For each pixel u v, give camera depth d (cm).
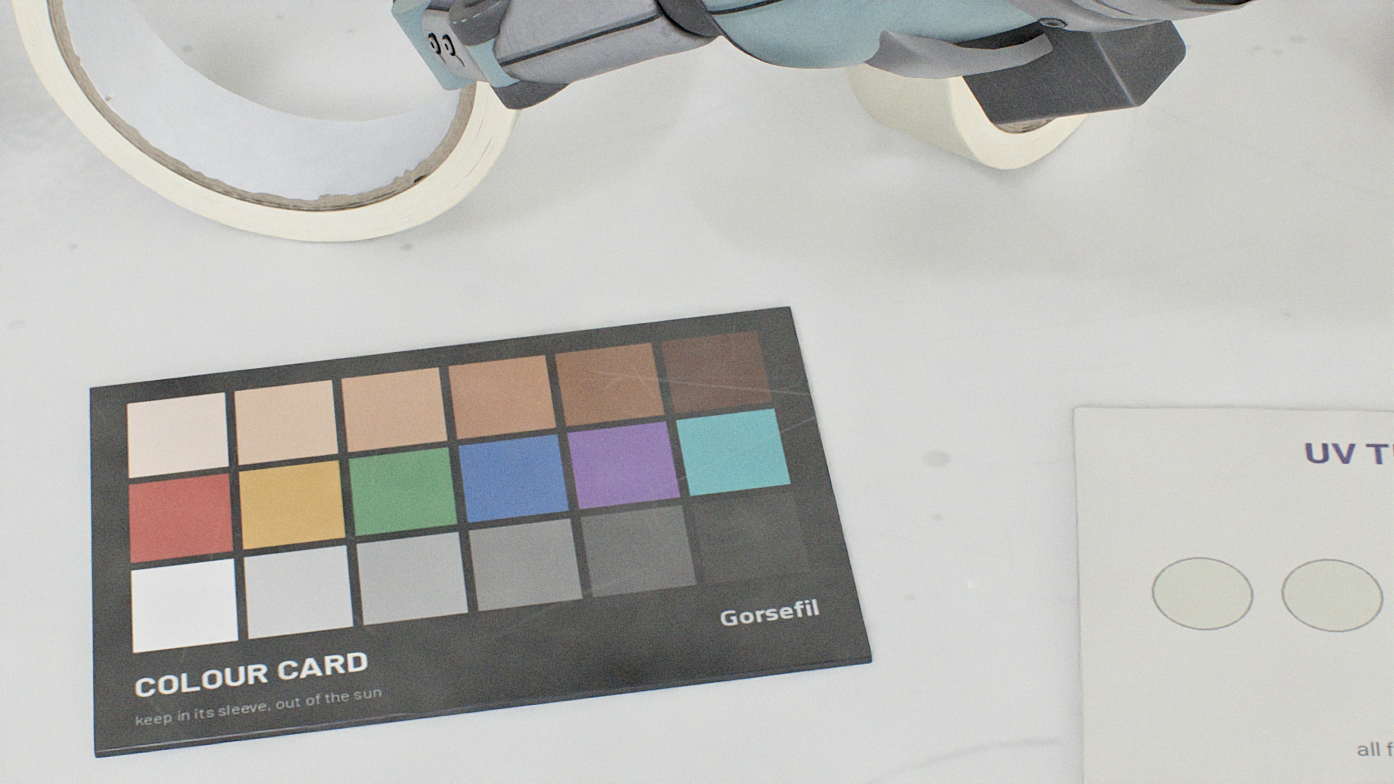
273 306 65.8
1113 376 63.5
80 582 60.7
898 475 61.8
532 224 67.2
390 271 66.4
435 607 59.6
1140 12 45.6
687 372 63.7
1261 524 60.3
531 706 58.1
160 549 60.9
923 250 66.2
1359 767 56.2
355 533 61.0
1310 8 71.3
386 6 72.6
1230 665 57.9
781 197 67.5
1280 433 61.9
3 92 71.0
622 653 58.7
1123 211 66.9
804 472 61.7
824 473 61.6
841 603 59.3
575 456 62.2
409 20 55.4
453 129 64.3
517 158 68.7
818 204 67.4
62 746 57.9
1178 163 67.8
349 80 70.8
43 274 66.7
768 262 66.2
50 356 65.0
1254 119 68.8
